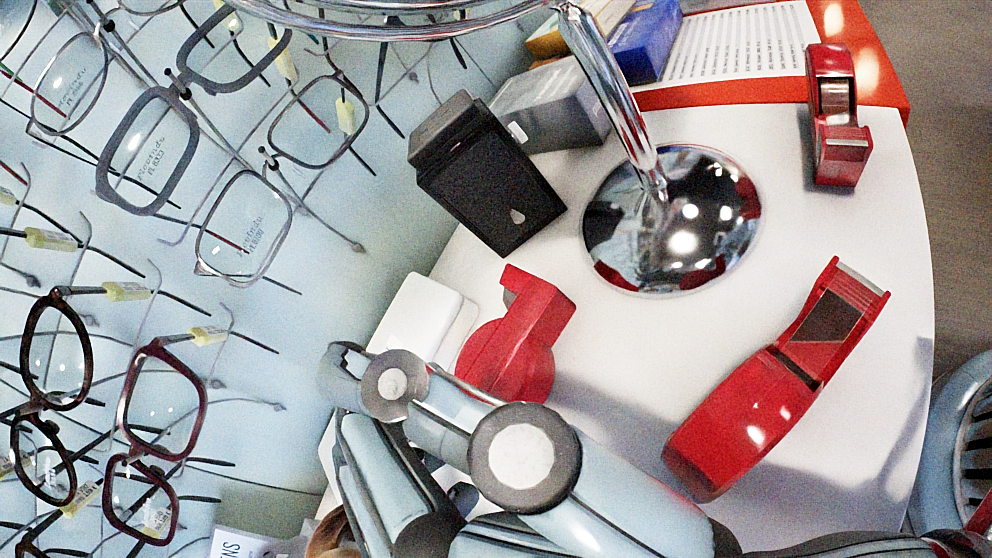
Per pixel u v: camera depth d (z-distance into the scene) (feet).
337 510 0.394
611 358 0.636
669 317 0.612
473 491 0.430
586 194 0.921
